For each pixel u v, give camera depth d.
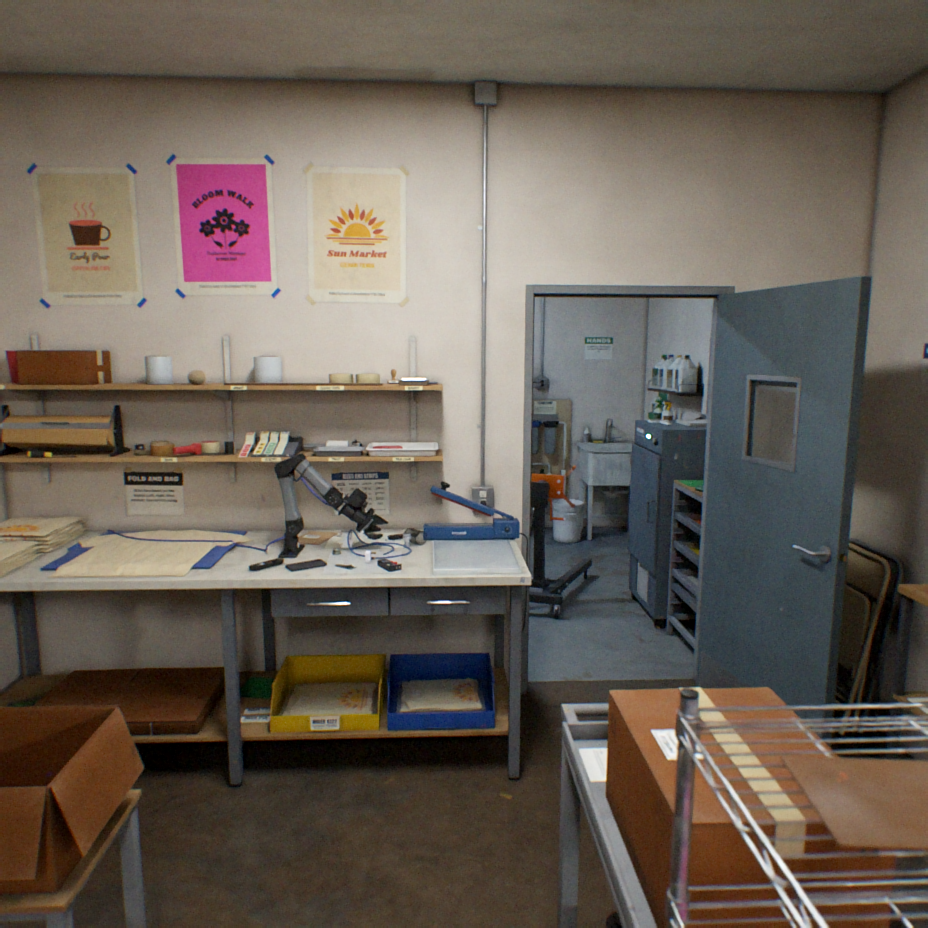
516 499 3.632
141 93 3.258
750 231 3.485
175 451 3.222
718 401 3.531
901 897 1.041
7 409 3.285
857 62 3.054
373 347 3.482
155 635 3.648
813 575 2.907
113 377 3.443
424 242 3.418
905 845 0.702
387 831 2.715
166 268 3.379
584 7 2.577
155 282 3.386
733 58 3.018
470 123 3.347
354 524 3.610
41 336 3.398
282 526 3.594
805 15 2.631
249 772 3.090
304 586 2.825
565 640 4.513
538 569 5.206
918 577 3.188
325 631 3.688
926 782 0.806
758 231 3.487
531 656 4.274
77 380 3.182
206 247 3.372
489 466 3.599
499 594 2.911
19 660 3.611
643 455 4.851
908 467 3.252
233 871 2.503
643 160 3.410
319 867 2.524
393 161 3.356
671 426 4.692
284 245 3.389
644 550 4.836
